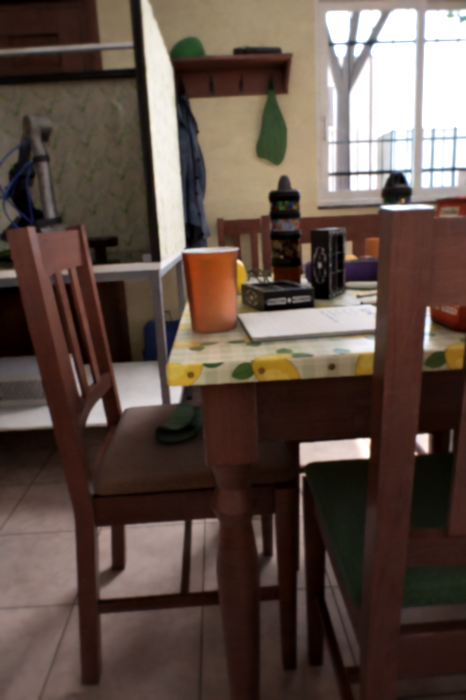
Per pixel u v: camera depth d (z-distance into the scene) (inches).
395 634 23.54
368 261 48.71
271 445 41.83
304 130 110.16
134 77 94.21
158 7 103.16
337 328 29.15
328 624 37.20
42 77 92.89
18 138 96.60
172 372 24.75
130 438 44.37
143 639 46.46
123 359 120.71
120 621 48.72
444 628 24.45
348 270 48.63
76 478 37.26
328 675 41.79
